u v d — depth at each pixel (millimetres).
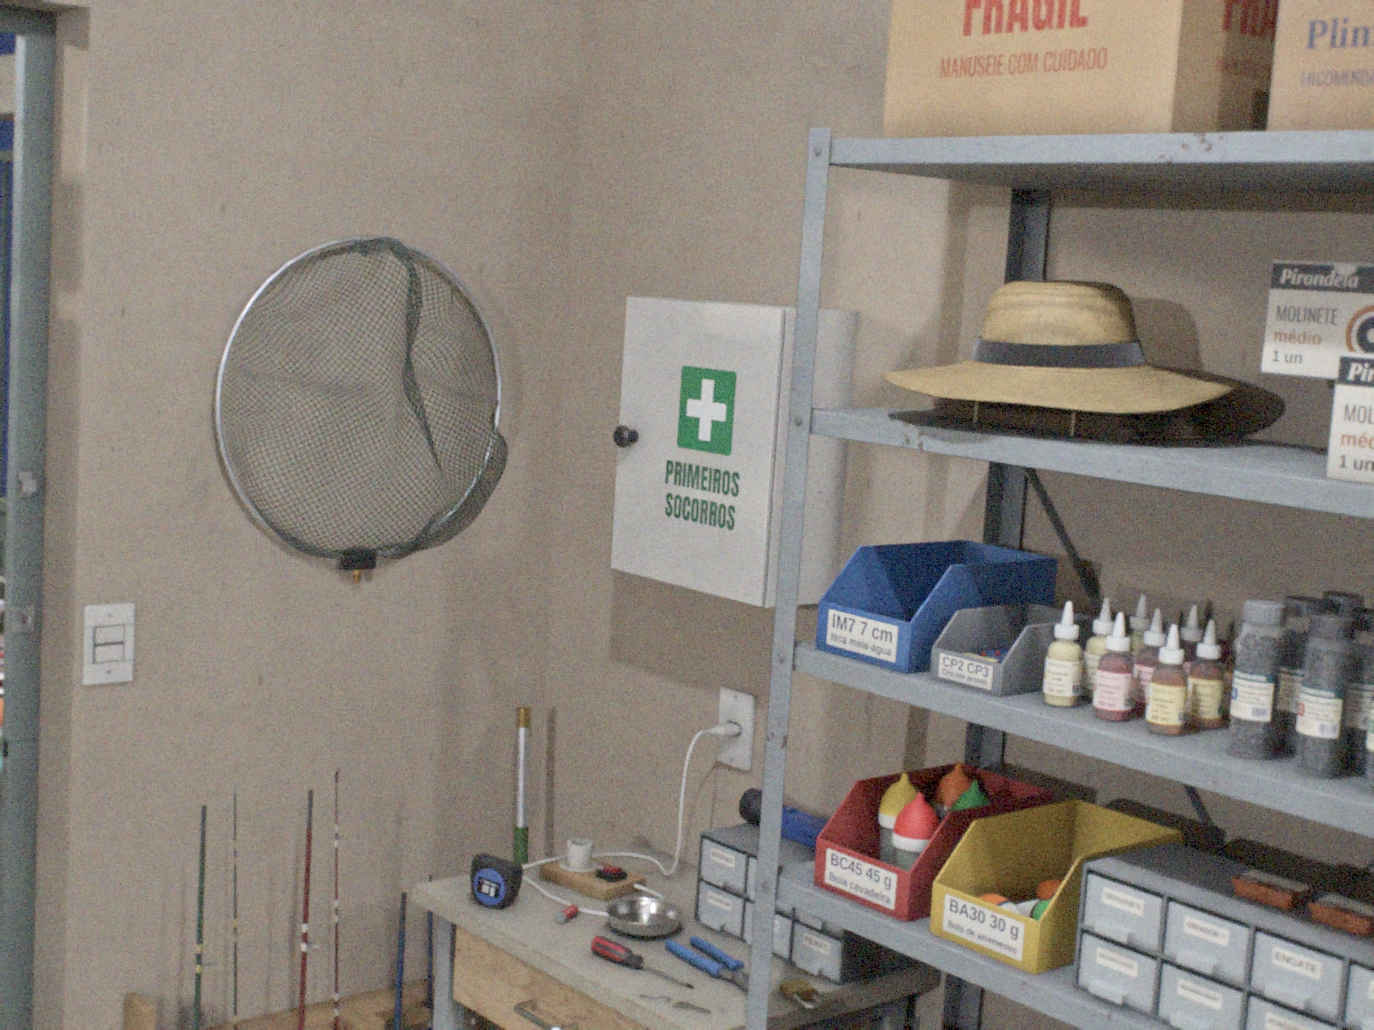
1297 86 1805
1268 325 1949
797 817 2718
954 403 2200
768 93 2823
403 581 3079
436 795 3179
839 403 2695
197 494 2824
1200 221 2260
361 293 2885
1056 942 2007
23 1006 2879
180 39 2712
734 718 2908
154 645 2811
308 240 2886
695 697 2992
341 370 2953
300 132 2854
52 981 2829
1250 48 1914
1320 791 1714
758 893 2283
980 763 2529
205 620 2860
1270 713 1814
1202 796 2282
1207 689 1928
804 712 2804
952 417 2198
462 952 2775
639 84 3053
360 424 2835
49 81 2717
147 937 2868
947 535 2580
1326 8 1781
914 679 2090
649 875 2936
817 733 2785
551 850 3298
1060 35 1959
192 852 2898
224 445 2811
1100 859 1968
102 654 2750
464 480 2917
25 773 2832
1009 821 2165
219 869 2932
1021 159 1950
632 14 3061
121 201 2688
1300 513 2170
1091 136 1882
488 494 3165
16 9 2673
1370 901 2118
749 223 2864
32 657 2815
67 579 2741
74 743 2751
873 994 2524
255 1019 2990
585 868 2879
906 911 2129
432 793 3173
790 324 2613
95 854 2795
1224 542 2248
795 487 2213
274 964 3019
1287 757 1837
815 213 2174
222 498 2851
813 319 2182
